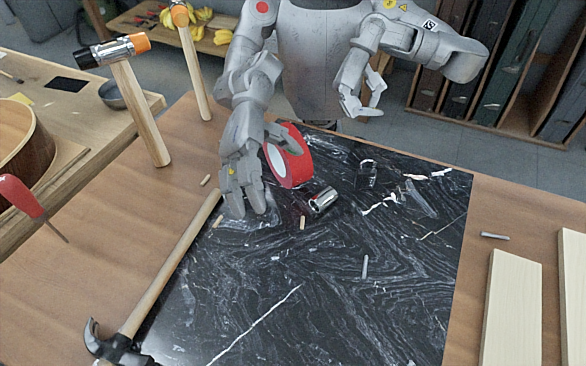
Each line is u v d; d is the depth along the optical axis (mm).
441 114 2147
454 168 776
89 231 692
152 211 720
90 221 707
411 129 2112
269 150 743
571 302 559
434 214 696
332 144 834
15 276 632
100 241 676
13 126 746
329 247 653
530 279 586
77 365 533
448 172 767
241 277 619
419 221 686
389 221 688
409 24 629
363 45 626
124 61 610
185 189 756
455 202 713
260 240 667
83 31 3050
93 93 997
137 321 547
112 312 585
